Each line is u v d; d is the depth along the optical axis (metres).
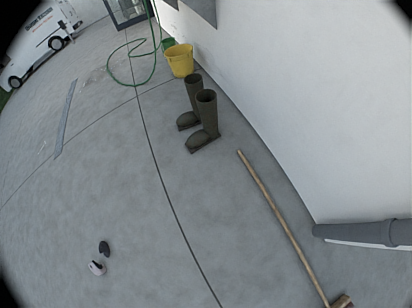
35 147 1.156
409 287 0.438
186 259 0.724
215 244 0.750
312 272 0.616
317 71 0.359
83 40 2.836
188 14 0.886
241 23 0.514
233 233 0.767
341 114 0.359
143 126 1.068
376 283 0.537
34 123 1.377
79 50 2.374
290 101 0.551
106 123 1.125
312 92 0.424
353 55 0.229
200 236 0.769
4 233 0.725
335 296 0.567
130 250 0.744
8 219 0.798
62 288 0.606
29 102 1.796
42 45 2.527
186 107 1.108
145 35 1.902
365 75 0.230
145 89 1.245
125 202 0.855
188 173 0.906
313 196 0.686
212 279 0.679
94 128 1.121
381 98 0.219
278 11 0.329
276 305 0.598
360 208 0.408
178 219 0.808
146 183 0.896
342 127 0.376
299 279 0.642
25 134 1.322
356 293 0.545
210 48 0.933
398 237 0.212
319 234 0.611
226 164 0.915
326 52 0.293
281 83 0.541
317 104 0.431
